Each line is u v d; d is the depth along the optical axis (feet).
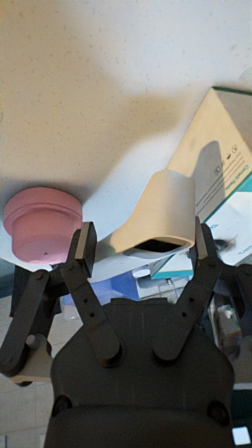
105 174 0.870
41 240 0.808
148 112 0.691
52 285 0.522
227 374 0.365
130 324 0.431
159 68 0.594
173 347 0.371
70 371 0.391
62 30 0.499
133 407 0.283
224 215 0.667
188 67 0.604
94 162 0.814
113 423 0.269
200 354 0.386
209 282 0.465
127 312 0.447
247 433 18.100
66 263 0.537
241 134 0.567
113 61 0.564
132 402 0.353
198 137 0.709
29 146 0.718
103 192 0.952
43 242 0.820
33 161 0.767
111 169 0.854
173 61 0.586
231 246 0.868
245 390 22.365
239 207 0.644
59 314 8.307
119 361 0.389
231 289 0.494
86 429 0.275
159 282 1.771
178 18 0.515
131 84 0.616
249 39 0.574
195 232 0.559
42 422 7.129
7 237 1.102
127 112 0.679
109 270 0.704
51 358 0.429
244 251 0.934
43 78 0.569
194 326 0.419
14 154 0.733
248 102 0.656
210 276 0.474
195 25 0.531
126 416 0.273
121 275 1.444
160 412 0.277
